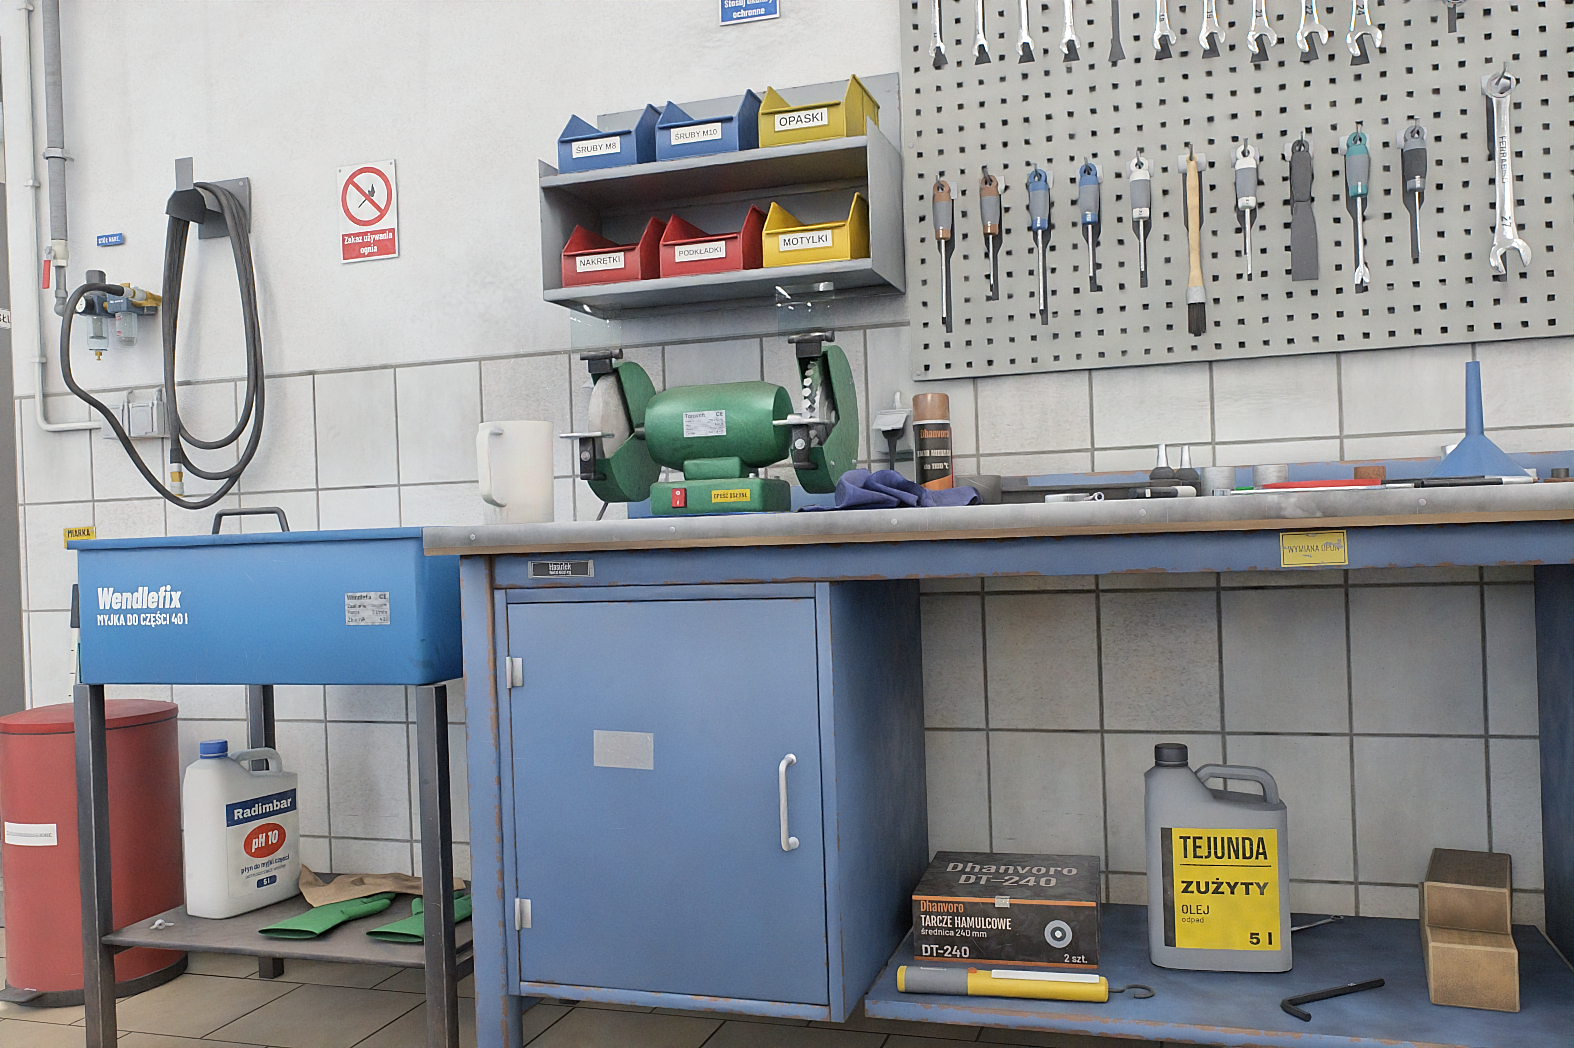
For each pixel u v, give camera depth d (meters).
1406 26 2.090
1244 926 1.781
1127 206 2.204
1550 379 2.033
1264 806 1.789
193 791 2.281
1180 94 2.175
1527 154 2.020
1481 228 2.041
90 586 2.169
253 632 2.070
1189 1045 2.101
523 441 1.873
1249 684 2.175
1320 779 2.144
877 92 2.348
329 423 2.718
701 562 1.745
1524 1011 1.616
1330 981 1.743
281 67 2.744
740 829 1.734
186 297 2.828
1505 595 2.057
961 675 2.322
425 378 2.647
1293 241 2.088
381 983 2.534
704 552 1.744
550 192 2.319
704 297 2.400
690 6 2.462
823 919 1.701
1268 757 2.167
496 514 1.878
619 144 2.237
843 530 1.637
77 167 2.913
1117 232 2.209
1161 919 1.811
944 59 2.294
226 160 2.790
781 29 2.408
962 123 2.287
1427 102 2.062
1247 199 2.103
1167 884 1.805
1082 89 2.223
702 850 1.751
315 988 2.518
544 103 2.559
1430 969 1.648
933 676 2.338
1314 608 2.142
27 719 2.487
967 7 2.281
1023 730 2.291
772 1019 2.276
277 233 2.753
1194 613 2.200
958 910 1.870
